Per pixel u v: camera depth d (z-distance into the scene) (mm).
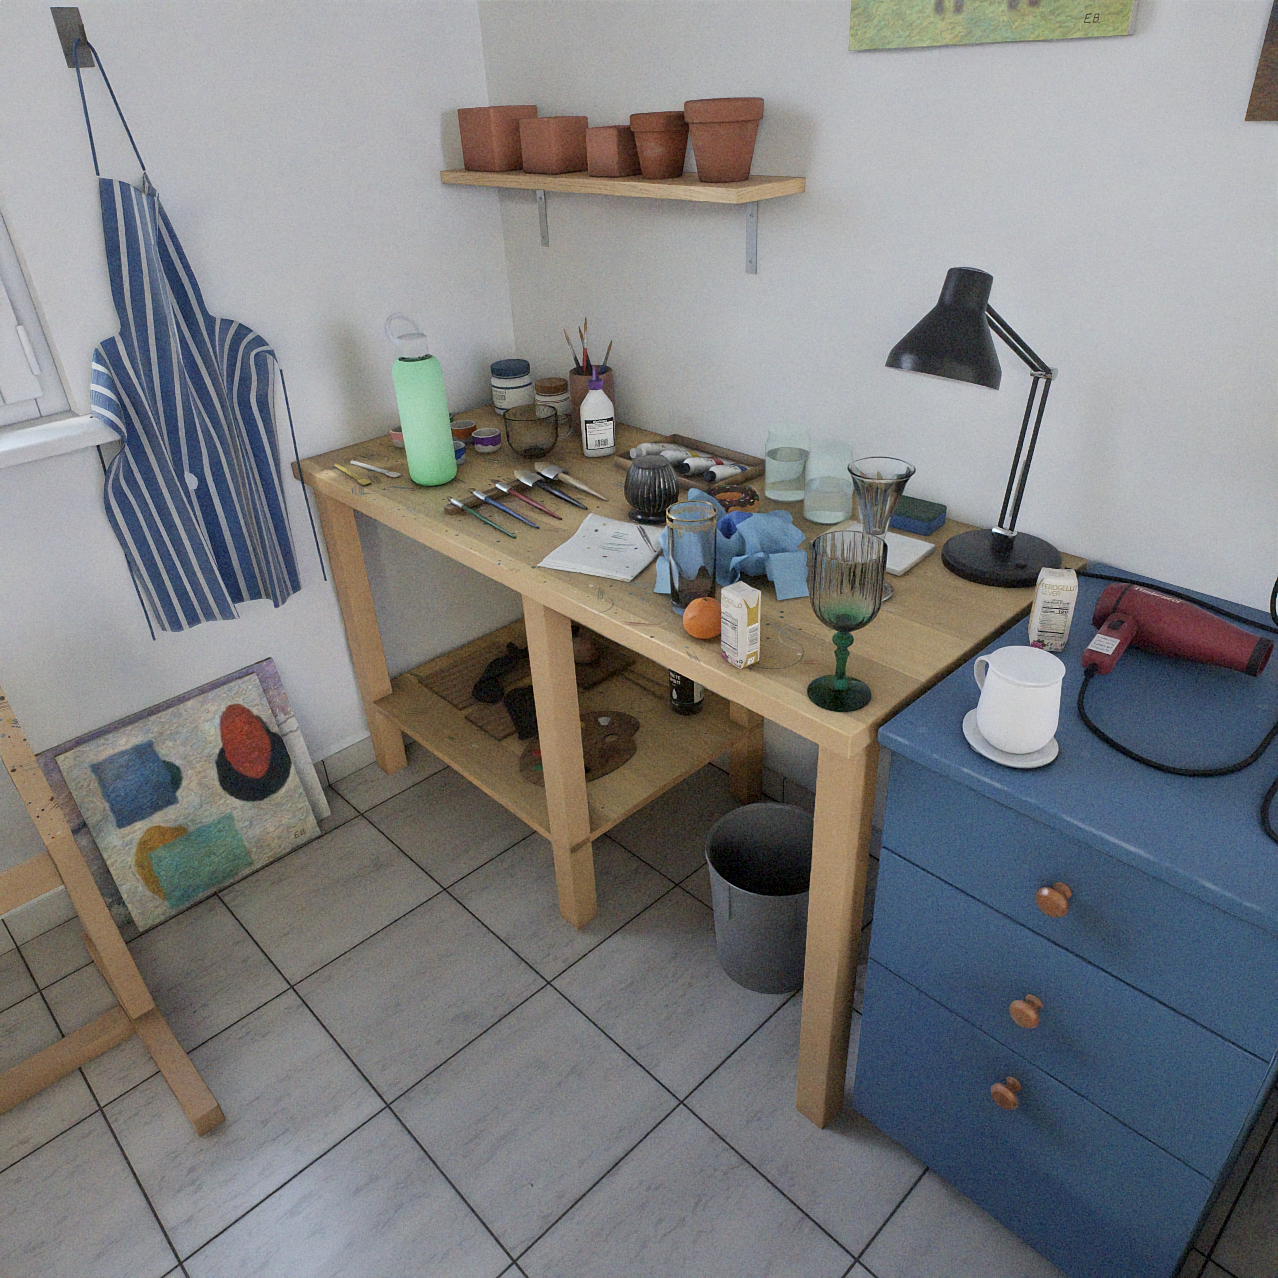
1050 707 994
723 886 1648
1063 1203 1198
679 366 1907
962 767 1032
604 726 2104
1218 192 1149
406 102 1892
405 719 2167
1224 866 891
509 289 2203
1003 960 1112
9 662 1739
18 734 1496
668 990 1765
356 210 1896
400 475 1859
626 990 1769
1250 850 907
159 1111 1599
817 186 1532
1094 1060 1070
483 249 2123
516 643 2435
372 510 1765
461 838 2142
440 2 1871
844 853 1220
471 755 2041
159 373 1737
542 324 2166
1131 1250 1143
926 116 1365
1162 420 1293
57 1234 1433
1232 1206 1396
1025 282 1354
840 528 1538
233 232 1753
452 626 2431
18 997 1815
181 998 1797
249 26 1657
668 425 1995
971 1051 1213
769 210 1615
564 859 1816
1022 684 980
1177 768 1005
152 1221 1444
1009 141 1297
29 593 1723
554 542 1570
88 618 1808
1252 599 1298
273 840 2098
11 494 1649
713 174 1513
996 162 1320
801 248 1598
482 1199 1451
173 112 1622
